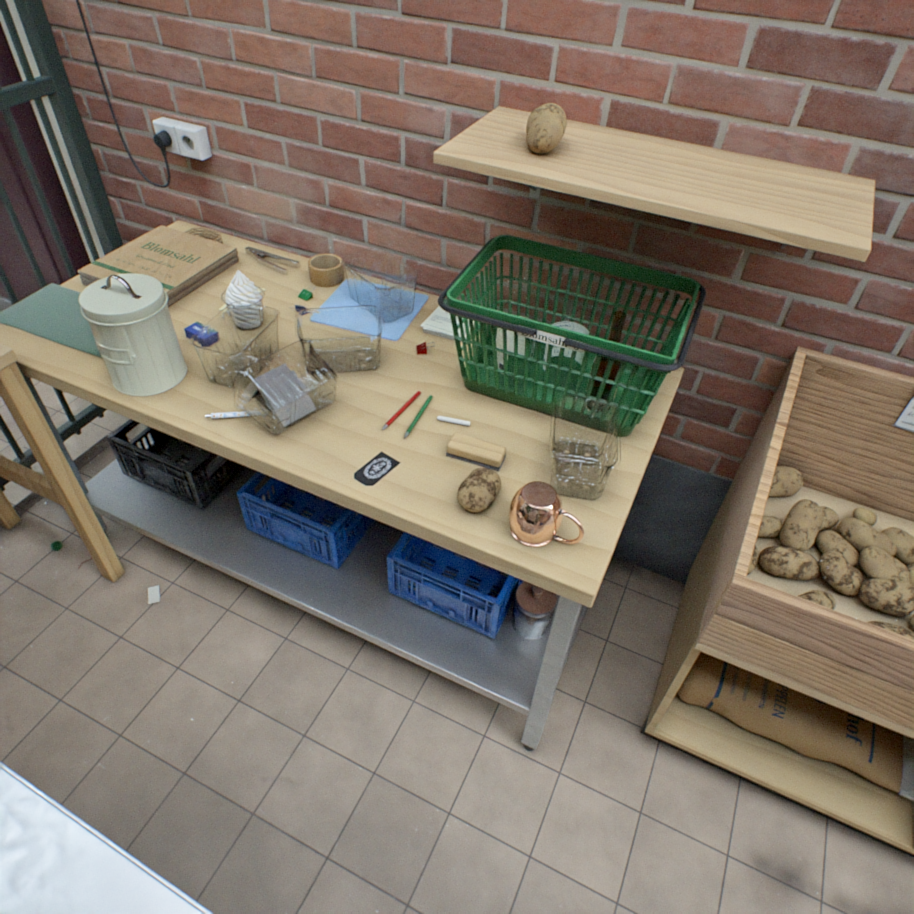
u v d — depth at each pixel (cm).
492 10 126.4
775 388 149.7
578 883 144.5
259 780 156.9
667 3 114.2
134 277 134.7
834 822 155.5
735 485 157.6
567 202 143.8
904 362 134.1
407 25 135.0
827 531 141.7
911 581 135.3
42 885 63.6
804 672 118.8
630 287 149.8
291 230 182.5
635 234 141.7
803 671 118.7
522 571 113.0
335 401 140.6
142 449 183.2
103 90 180.6
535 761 162.6
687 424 165.6
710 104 120.4
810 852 150.7
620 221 141.1
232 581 196.0
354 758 161.4
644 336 146.2
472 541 115.4
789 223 102.7
